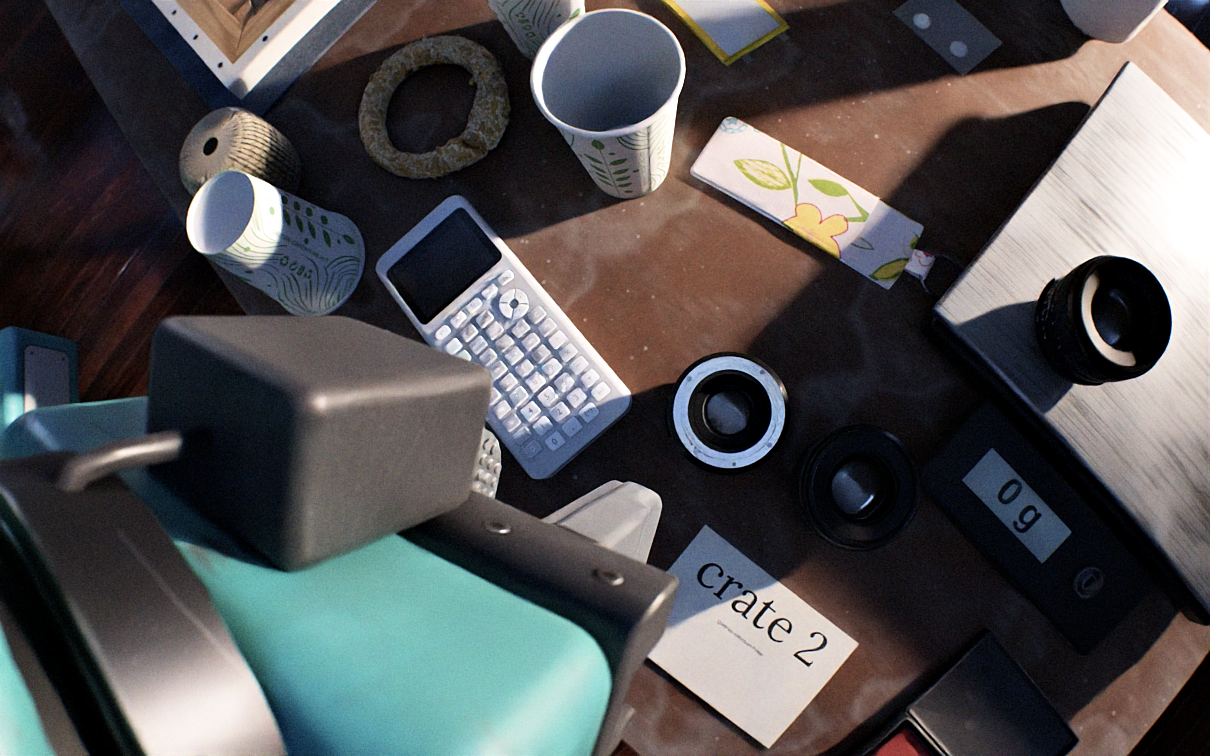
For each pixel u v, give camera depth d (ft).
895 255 1.256
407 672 0.175
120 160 4.676
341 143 1.471
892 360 1.237
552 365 1.269
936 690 1.126
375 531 0.239
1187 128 1.094
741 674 1.188
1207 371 1.028
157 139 1.574
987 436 1.119
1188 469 1.011
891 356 1.239
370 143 1.409
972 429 1.127
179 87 1.591
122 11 1.701
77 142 4.818
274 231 1.126
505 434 1.268
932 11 1.323
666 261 1.323
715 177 1.325
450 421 0.266
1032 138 1.256
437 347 1.311
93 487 0.166
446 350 1.303
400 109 1.461
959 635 1.144
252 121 1.272
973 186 1.261
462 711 0.165
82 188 4.712
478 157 1.392
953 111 1.288
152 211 4.524
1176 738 3.033
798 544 1.214
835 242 1.274
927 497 1.192
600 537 0.364
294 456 0.194
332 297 1.370
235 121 1.255
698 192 1.335
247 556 0.204
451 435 0.270
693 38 1.389
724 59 1.357
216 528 0.214
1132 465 1.031
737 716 1.177
